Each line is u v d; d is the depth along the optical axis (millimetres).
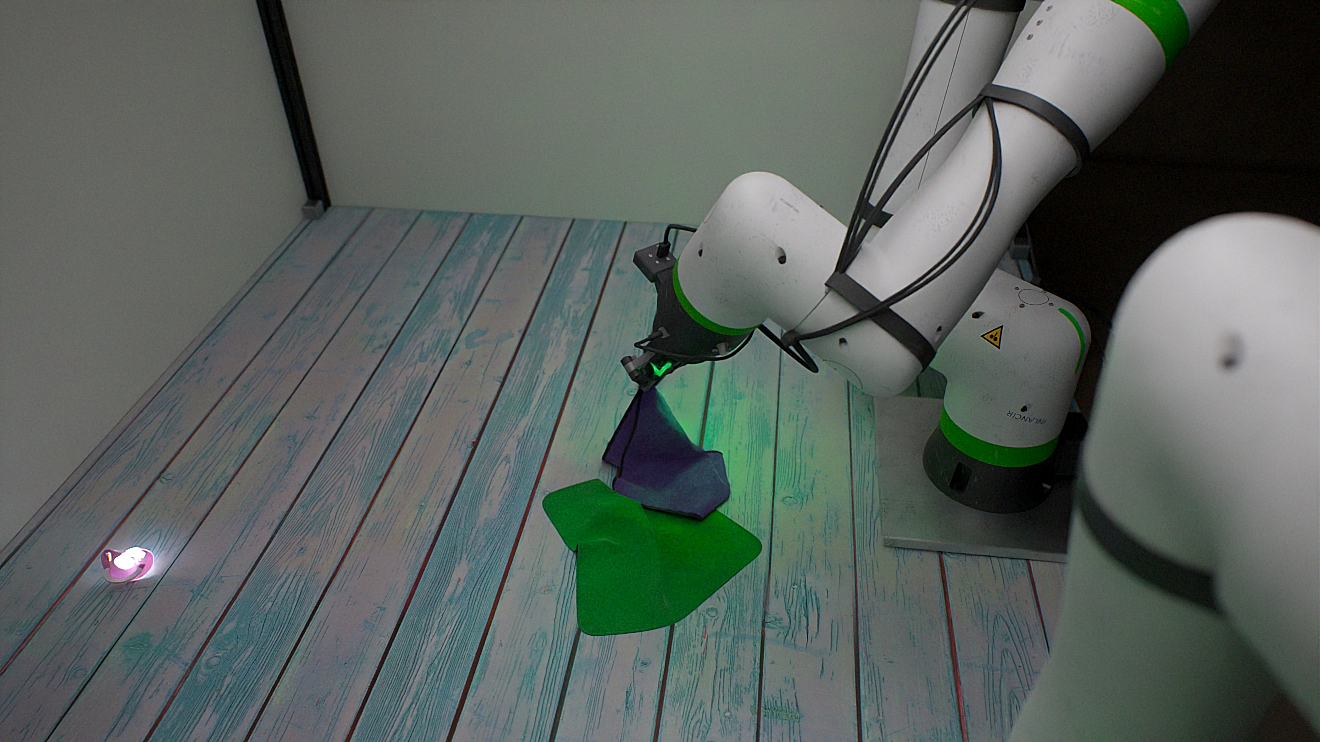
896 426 1231
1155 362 333
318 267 1611
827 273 781
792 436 1243
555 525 1121
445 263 1615
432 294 1536
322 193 1752
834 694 934
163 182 1345
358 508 1151
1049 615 1006
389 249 1656
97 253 1225
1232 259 329
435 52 1582
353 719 921
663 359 995
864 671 955
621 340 1424
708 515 1130
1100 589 401
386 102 1650
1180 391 322
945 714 915
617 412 1289
